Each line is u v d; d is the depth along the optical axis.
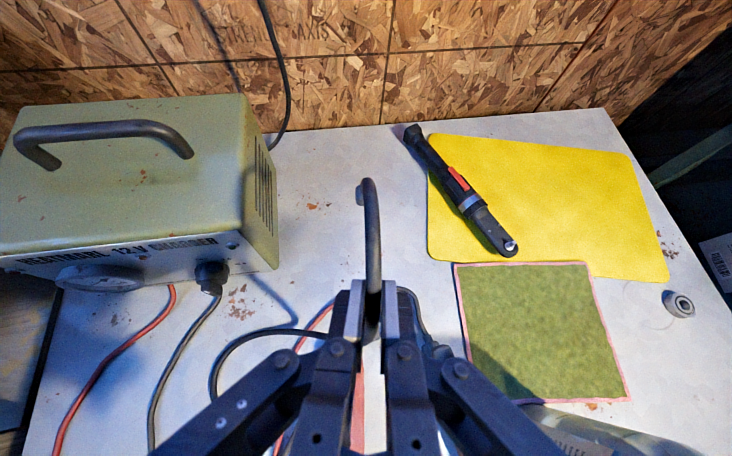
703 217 0.771
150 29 0.443
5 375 0.576
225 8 0.432
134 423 0.326
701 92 0.768
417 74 0.588
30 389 0.570
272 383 0.091
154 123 0.245
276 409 0.102
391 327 0.112
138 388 0.340
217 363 0.348
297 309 0.385
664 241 0.454
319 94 0.597
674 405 0.362
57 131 0.233
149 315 0.372
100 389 0.338
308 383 0.096
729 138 0.582
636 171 0.506
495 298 0.399
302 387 0.096
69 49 0.452
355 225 0.438
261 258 0.336
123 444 0.318
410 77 0.592
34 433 0.318
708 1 0.535
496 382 0.358
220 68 0.516
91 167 0.272
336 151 0.490
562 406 0.355
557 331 0.386
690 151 0.646
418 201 0.460
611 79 0.678
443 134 0.512
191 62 0.498
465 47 0.549
